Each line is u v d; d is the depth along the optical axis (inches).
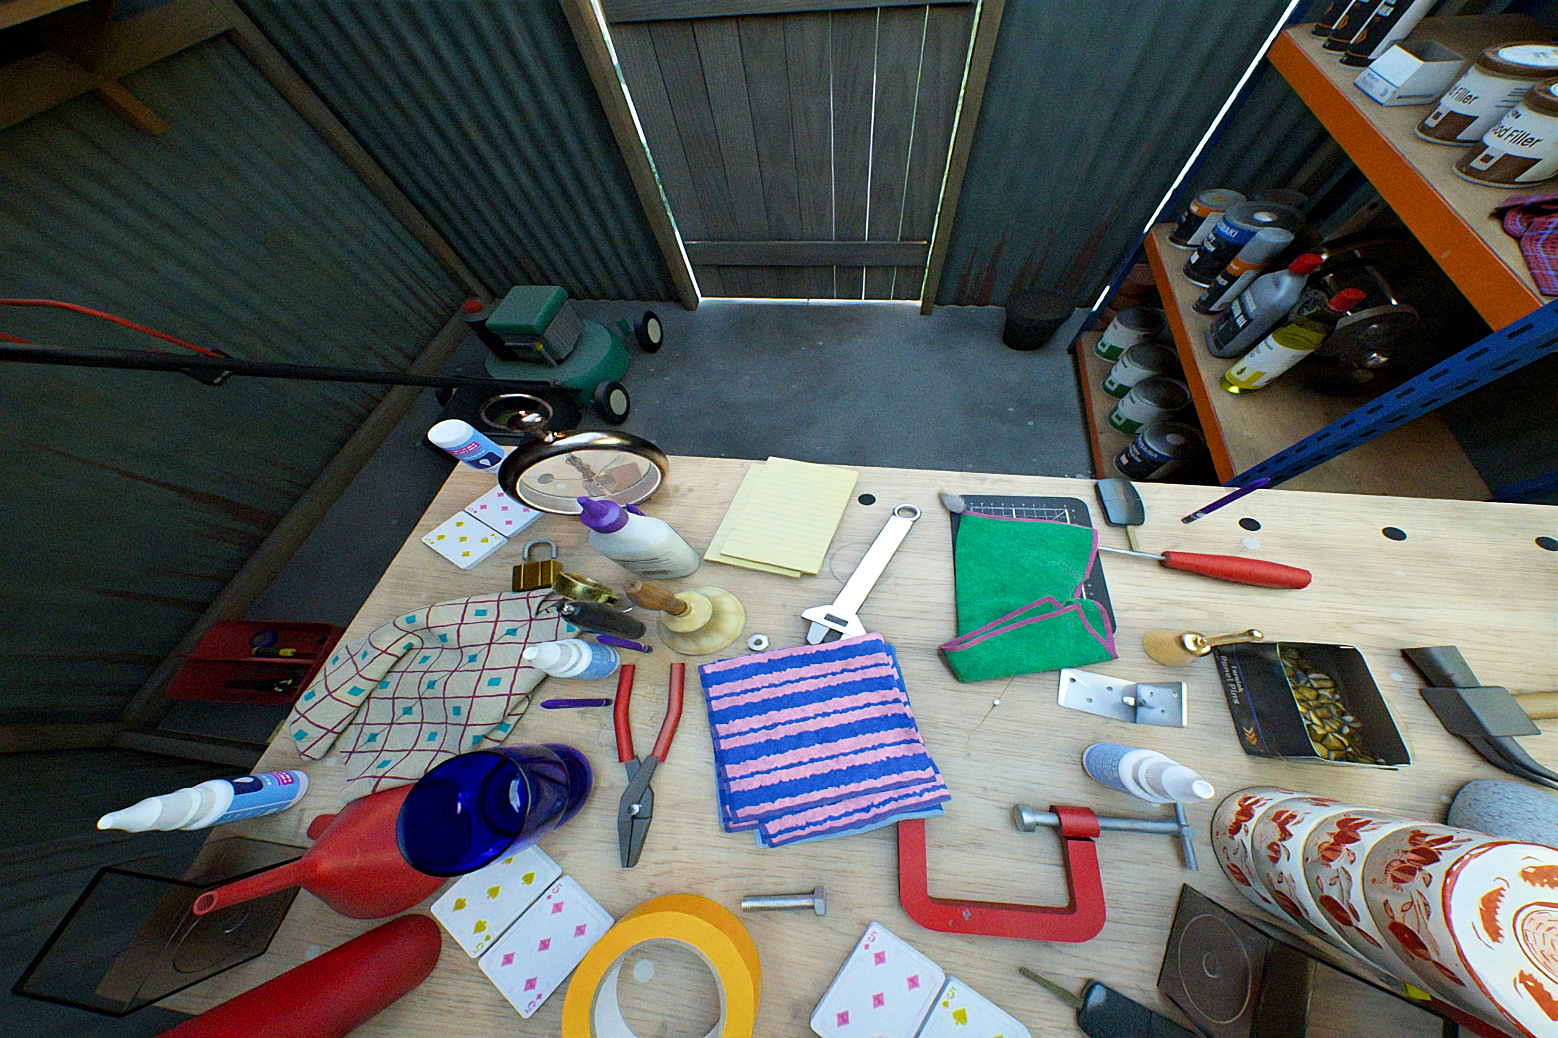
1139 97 48.92
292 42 52.52
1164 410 51.37
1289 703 13.24
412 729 15.97
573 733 15.88
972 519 18.45
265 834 14.96
